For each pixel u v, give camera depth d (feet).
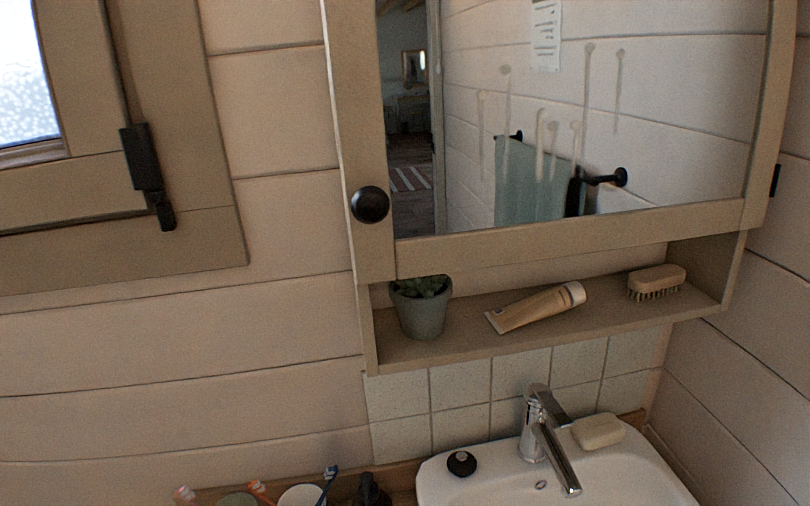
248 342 1.956
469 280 1.983
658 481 2.019
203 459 2.185
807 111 1.414
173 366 1.942
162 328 1.858
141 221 1.604
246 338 1.946
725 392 1.992
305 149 1.663
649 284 1.809
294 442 2.231
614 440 2.176
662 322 1.753
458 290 1.995
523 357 2.218
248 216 1.730
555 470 1.842
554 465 1.854
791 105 1.481
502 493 2.113
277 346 1.989
